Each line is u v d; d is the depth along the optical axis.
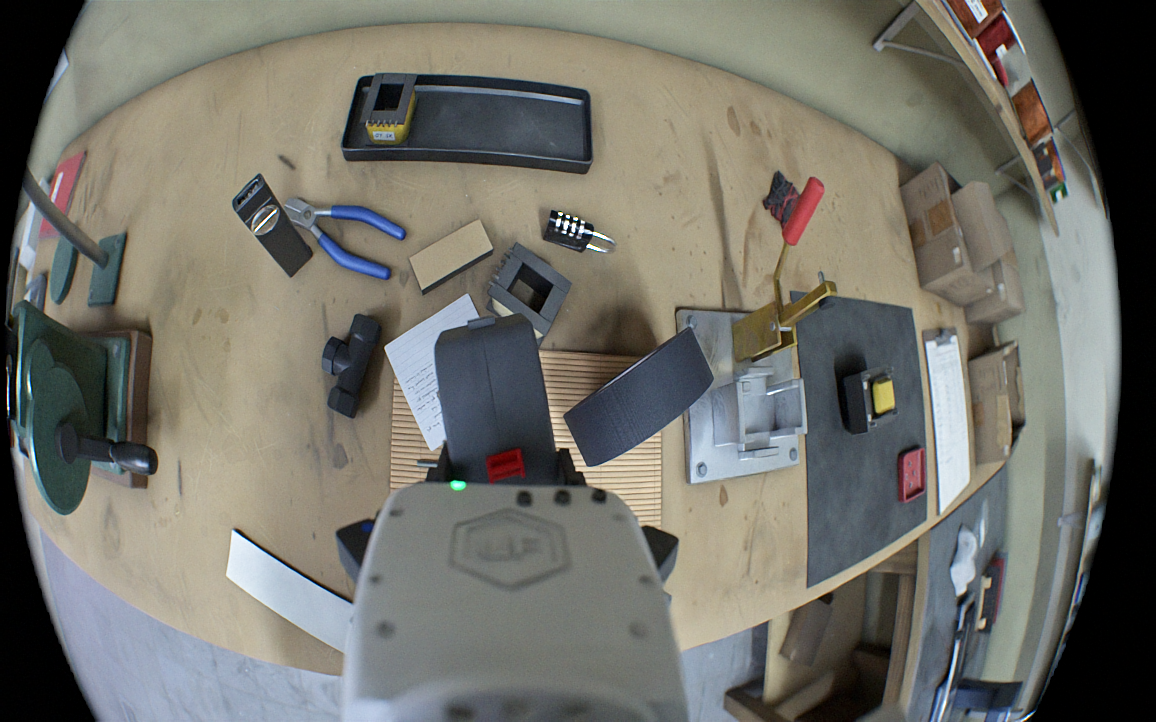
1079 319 0.376
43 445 0.107
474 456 0.211
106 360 0.259
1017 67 0.291
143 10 0.229
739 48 0.548
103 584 0.234
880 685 1.058
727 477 0.448
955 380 0.629
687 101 0.556
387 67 0.464
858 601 1.251
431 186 0.448
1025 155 0.293
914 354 0.593
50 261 0.254
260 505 0.345
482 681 0.069
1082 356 0.363
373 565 0.112
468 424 0.211
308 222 0.396
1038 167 0.355
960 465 0.595
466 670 0.081
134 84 0.334
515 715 0.070
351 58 0.456
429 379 0.407
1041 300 0.562
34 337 0.106
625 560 0.128
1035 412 0.586
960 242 0.526
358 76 0.453
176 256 0.358
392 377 0.404
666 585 0.425
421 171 0.449
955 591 0.549
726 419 0.429
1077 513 0.299
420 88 0.462
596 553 0.129
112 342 0.267
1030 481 0.575
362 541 0.153
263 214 0.292
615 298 0.471
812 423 0.503
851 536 0.490
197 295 0.361
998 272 0.567
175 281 0.354
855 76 0.542
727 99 0.579
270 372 0.373
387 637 0.088
